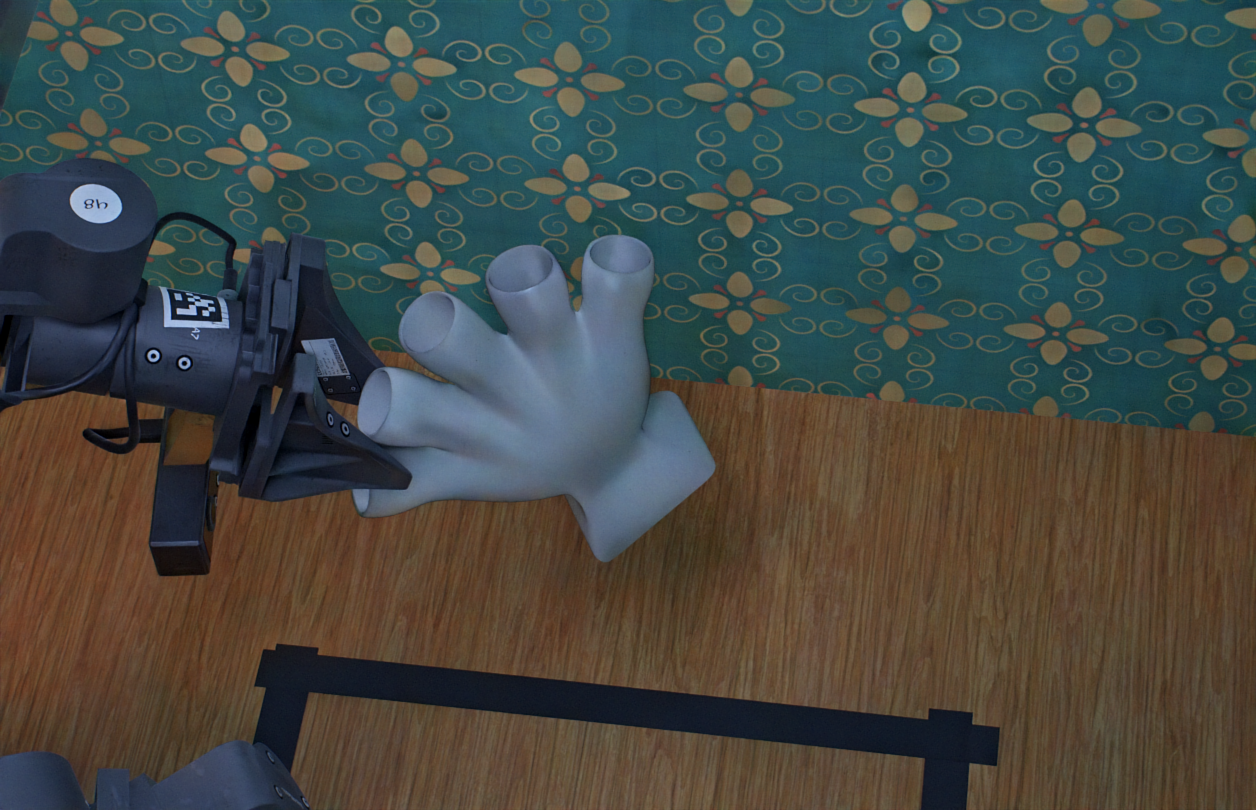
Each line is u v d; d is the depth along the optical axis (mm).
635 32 1683
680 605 1843
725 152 1754
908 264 1814
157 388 1494
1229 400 1879
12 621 1846
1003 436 1909
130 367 1476
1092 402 1899
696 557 1862
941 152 1729
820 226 1796
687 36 1680
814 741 1787
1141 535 1865
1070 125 1696
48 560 1871
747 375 1925
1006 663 1815
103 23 1737
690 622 1836
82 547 1876
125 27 1738
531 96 1738
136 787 1345
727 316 1879
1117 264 1788
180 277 1923
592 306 1552
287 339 1486
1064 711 1796
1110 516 1873
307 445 1530
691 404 1928
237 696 1813
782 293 1853
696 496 1888
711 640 1828
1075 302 1822
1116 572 1850
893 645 1824
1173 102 1670
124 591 1857
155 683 1819
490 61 1718
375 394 1572
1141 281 1798
